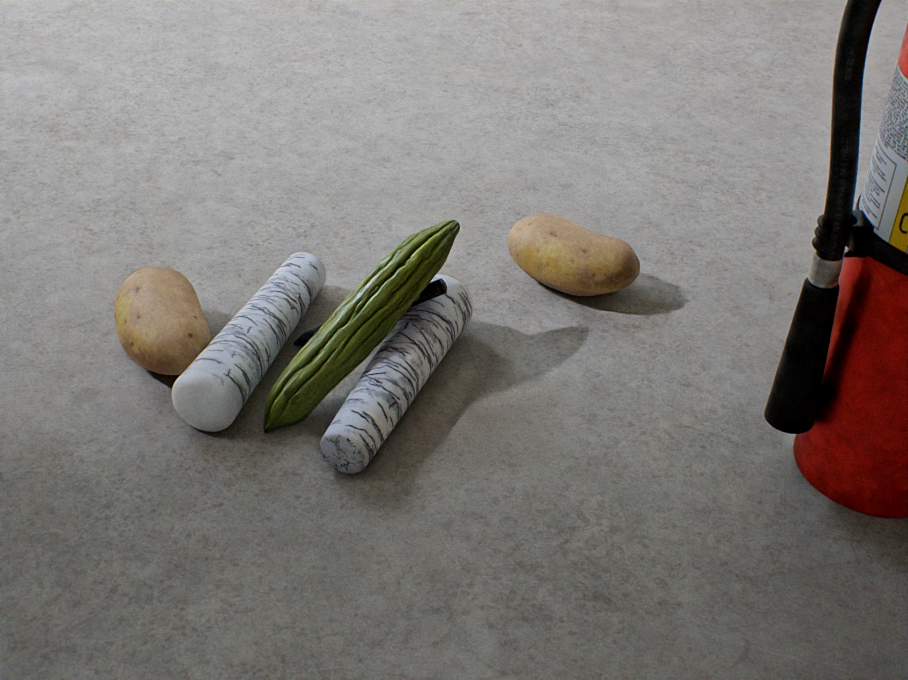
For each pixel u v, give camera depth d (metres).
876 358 0.743
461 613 0.724
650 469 0.827
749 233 1.064
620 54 1.335
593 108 1.233
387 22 1.373
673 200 1.101
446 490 0.803
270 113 1.195
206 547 0.756
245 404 0.861
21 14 1.348
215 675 0.682
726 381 0.904
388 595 0.732
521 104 1.233
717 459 0.838
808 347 0.759
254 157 1.127
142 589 0.728
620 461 0.832
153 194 1.070
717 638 0.718
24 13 1.350
